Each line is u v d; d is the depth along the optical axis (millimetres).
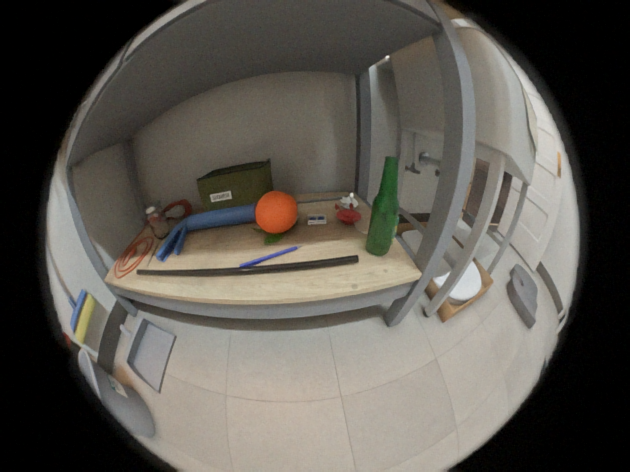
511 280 331
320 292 262
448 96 110
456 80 74
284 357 359
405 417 159
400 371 287
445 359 265
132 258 313
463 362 224
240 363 328
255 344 386
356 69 298
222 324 429
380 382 274
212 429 119
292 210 350
